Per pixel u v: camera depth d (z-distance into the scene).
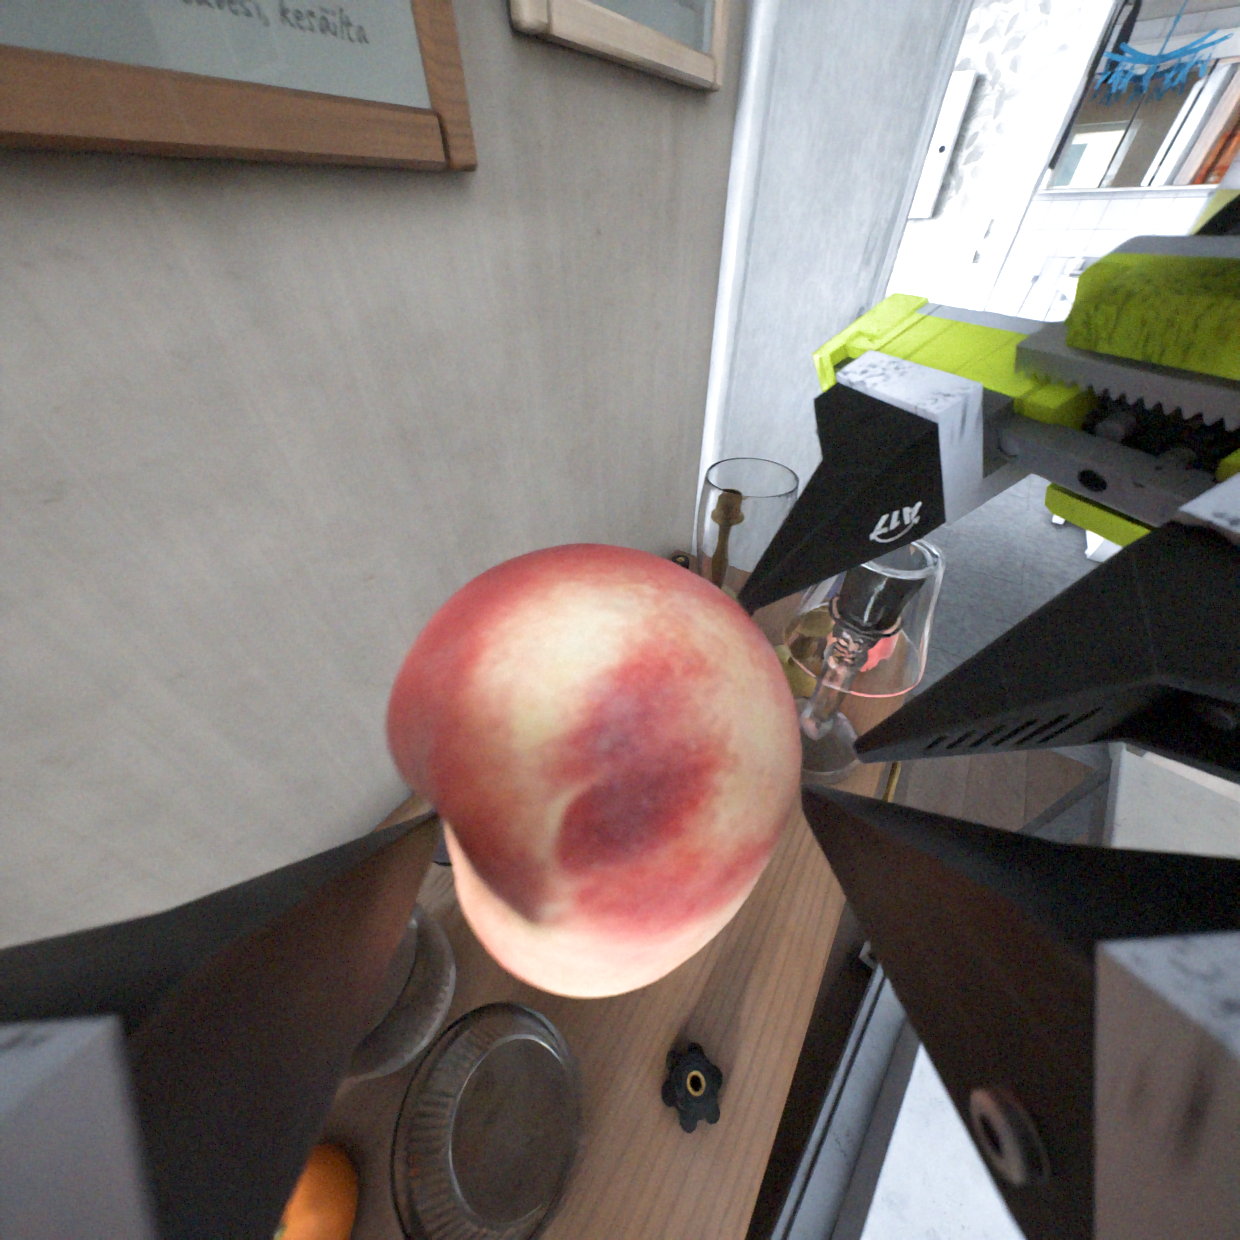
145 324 0.187
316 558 0.277
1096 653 0.071
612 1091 0.279
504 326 0.324
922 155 0.995
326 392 0.249
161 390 0.198
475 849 0.068
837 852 0.081
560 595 0.075
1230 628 0.062
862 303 1.115
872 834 0.068
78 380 0.178
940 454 0.112
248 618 0.259
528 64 0.272
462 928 0.344
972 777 1.263
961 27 0.881
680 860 0.064
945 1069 0.055
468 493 0.352
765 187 0.547
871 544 0.126
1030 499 2.448
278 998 0.052
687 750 0.065
